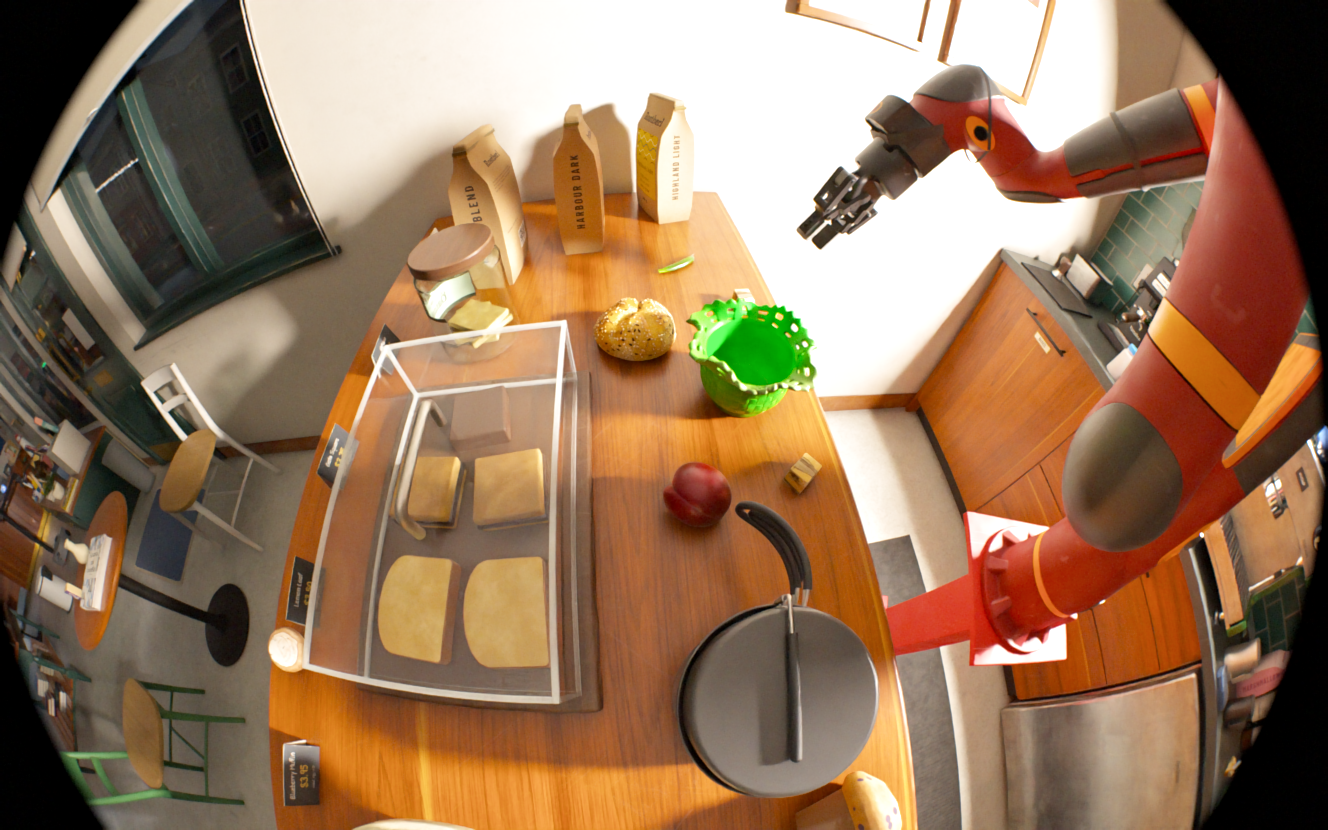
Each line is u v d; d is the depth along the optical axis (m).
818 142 0.697
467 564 0.333
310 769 0.201
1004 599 0.392
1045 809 0.452
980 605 0.412
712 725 0.171
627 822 0.226
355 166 0.602
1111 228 0.680
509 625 0.288
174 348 0.787
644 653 0.312
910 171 0.335
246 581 1.088
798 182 0.789
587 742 0.267
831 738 0.162
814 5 0.417
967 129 0.264
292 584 0.281
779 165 0.753
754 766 0.157
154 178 0.347
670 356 0.500
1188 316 0.077
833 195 0.374
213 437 0.974
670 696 0.291
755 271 0.615
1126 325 0.638
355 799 0.202
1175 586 0.330
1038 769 0.568
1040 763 0.572
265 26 0.225
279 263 0.755
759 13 0.452
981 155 0.284
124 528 0.453
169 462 1.381
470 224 0.421
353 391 0.472
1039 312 0.813
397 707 0.266
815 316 1.166
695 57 0.541
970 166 0.682
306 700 0.250
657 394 0.466
